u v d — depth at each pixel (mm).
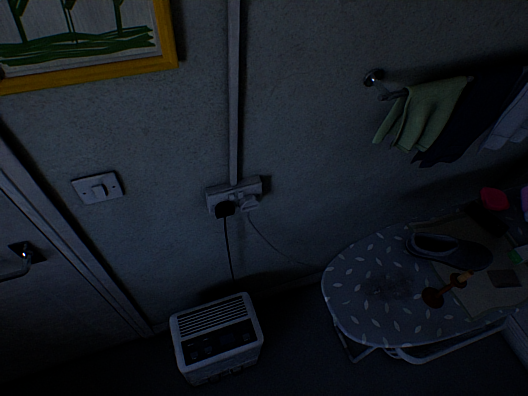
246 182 888
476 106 823
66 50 489
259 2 533
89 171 696
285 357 1662
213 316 1271
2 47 459
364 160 1031
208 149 762
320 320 1772
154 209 873
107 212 820
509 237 1088
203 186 865
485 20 730
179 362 1183
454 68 824
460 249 975
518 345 1697
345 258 1016
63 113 573
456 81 744
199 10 512
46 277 960
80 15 456
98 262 958
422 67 782
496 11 719
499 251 1057
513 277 1009
